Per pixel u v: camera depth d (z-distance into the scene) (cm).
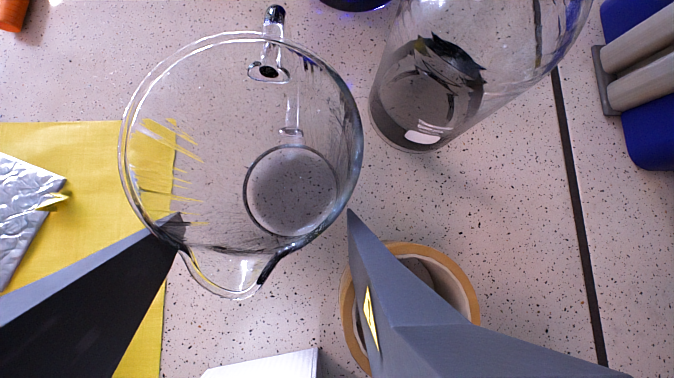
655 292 21.4
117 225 20.6
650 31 20.2
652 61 21.1
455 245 21.4
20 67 22.3
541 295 21.0
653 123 21.0
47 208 19.8
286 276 20.5
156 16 23.5
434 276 19.9
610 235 22.0
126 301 8.1
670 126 20.0
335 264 20.8
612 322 20.9
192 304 20.0
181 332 19.6
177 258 20.4
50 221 20.4
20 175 20.6
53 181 20.6
